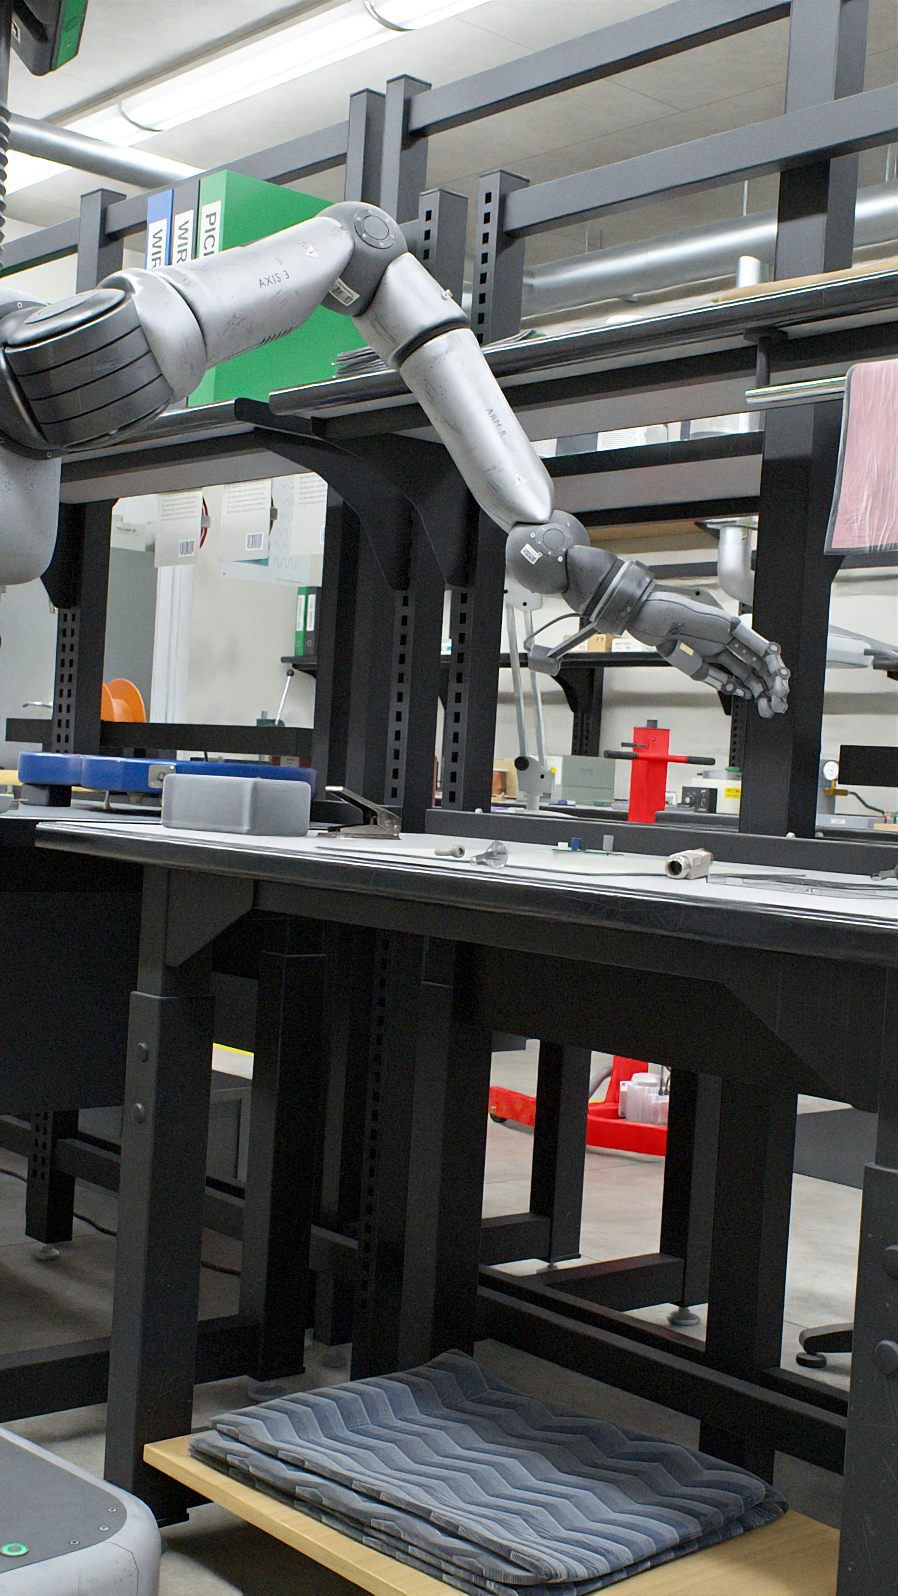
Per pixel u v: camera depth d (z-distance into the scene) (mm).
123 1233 2025
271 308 1476
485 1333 2356
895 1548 1280
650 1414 2588
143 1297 1994
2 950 2479
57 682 3189
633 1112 4501
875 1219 1300
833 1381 2783
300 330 2447
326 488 2895
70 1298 2976
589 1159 4327
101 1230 3399
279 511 8176
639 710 7136
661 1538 1776
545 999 2171
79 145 5422
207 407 2327
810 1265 3467
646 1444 1982
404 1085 2525
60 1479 1586
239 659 8087
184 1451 1986
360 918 1754
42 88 5831
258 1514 1843
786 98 2134
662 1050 2033
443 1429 2032
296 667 8122
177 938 1976
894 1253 1282
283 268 1482
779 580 2122
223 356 1465
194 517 3175
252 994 3166
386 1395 2088
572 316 7467
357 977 2687
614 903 1403
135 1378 1999
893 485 1577
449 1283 2276
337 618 2732
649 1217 3777
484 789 2428
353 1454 1938
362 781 2674
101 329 1354
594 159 6186
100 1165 3056
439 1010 2268
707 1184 3027
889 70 5287
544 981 2173
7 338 1397
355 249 1528
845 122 1991
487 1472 1914
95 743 3171
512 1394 2131
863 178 6216
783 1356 2893
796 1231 3732
